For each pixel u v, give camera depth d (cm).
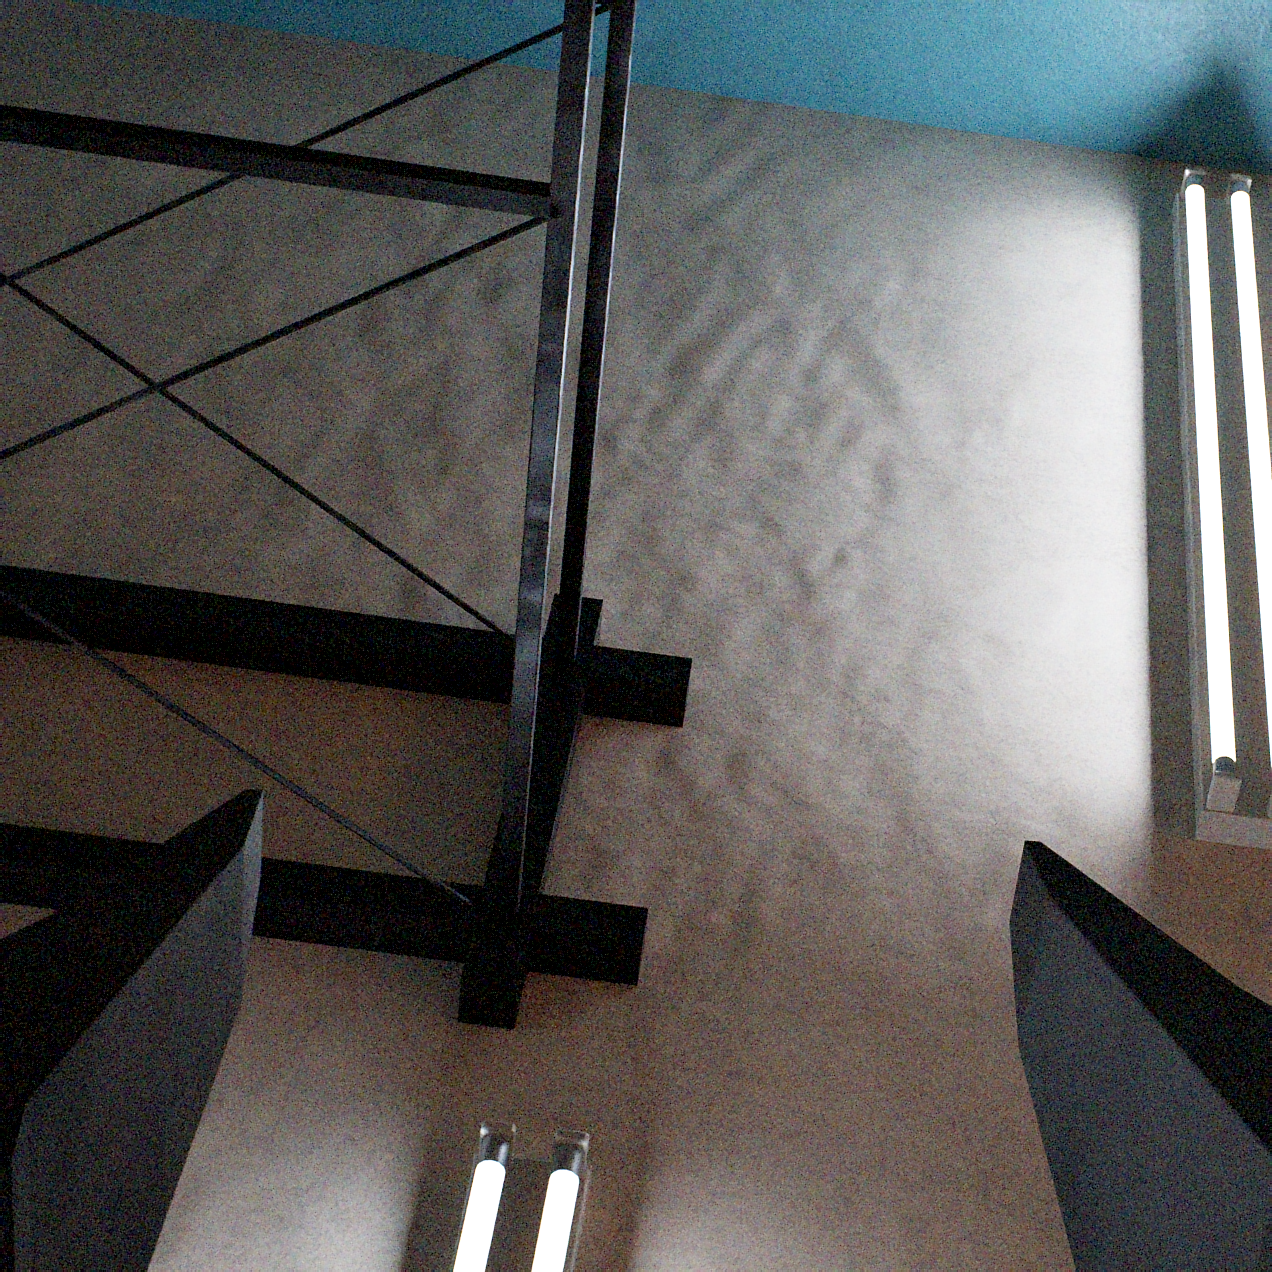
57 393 411.3
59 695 362.3
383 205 462.5
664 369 437.5
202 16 500.8
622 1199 312.8
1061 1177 27.6
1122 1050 25.9
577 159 280.8
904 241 476.3
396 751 363.0
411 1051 324.9
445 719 369.0
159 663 369.6
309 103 484.1
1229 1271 23.4
